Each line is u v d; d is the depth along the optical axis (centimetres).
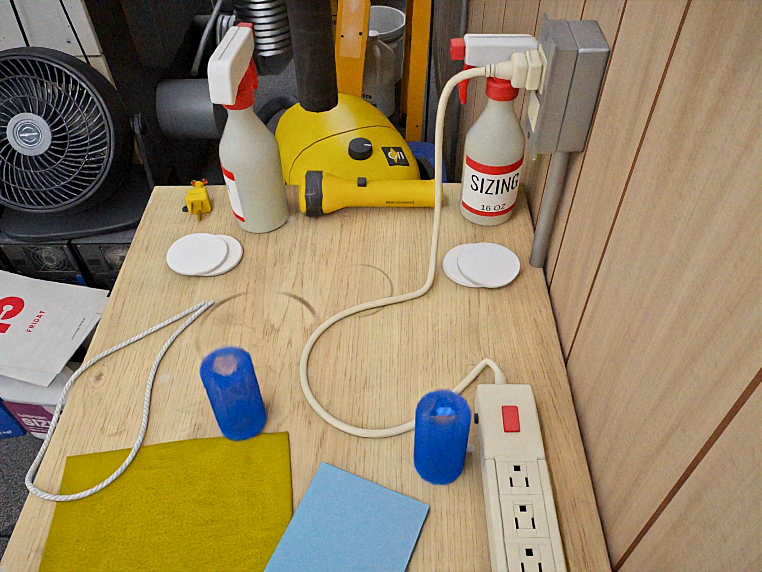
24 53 122.3
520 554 46.7
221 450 56.5
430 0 148.7
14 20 136.9
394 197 76.2
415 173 124.4
